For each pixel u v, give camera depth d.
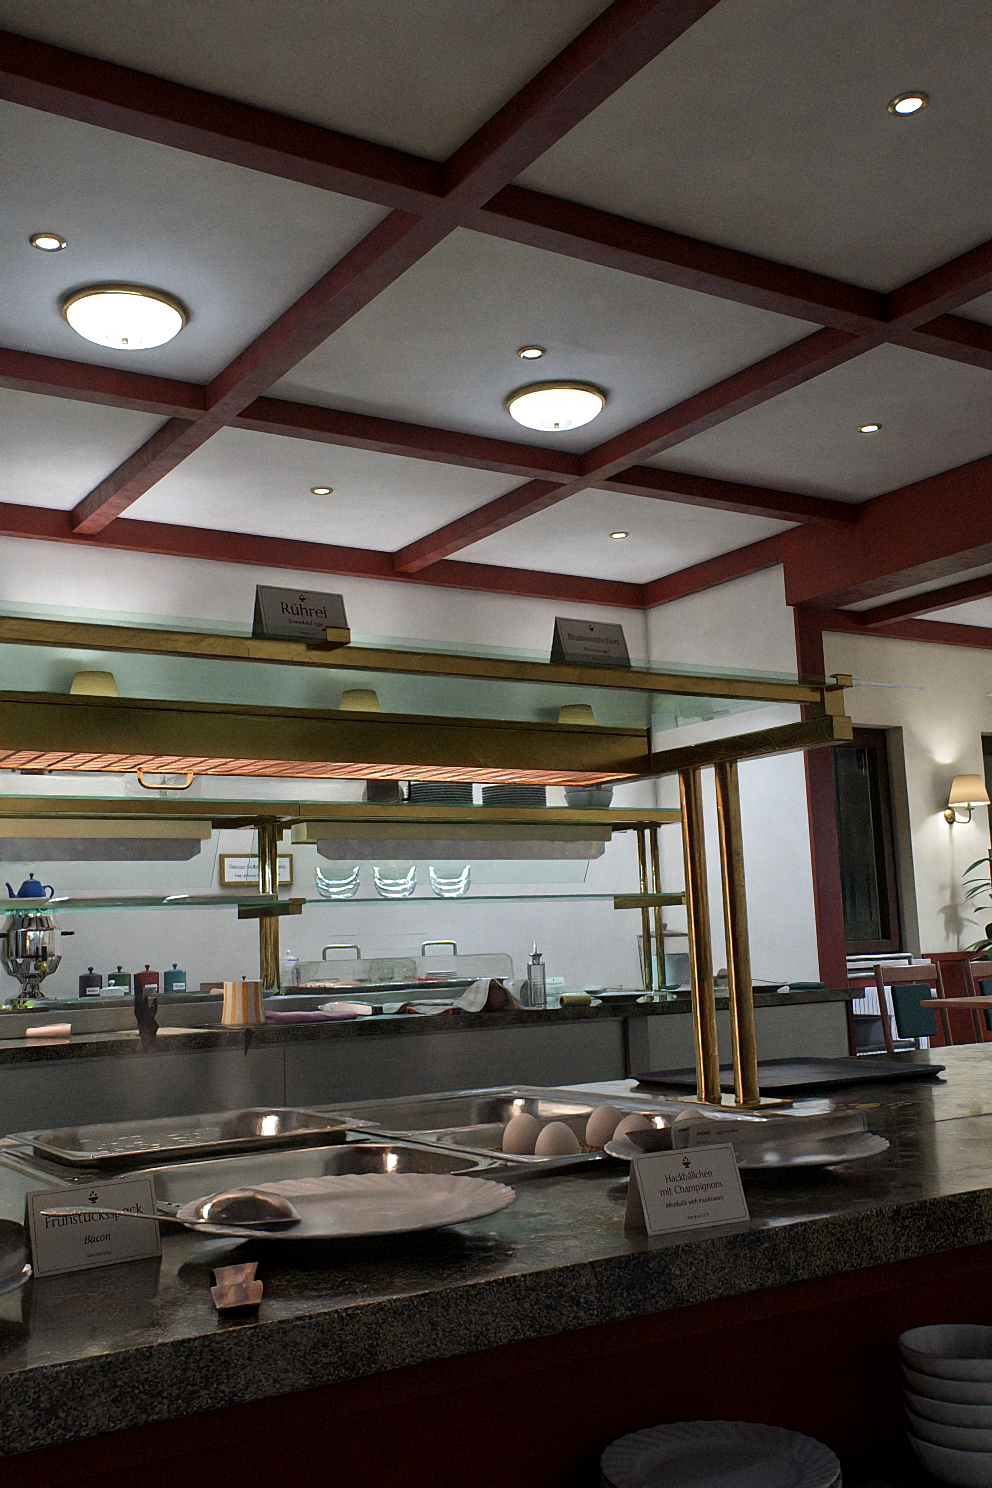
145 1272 0.953
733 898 1.761
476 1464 1.154
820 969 6.427
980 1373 1.260
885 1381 1.399
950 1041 6.628
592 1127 1.535
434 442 5.135
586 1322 0.920
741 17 2.930
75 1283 0.930
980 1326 1.364
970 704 8.910
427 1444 1.133
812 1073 2.066
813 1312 1.363
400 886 6.592
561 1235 1.015
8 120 3.185
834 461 5.697
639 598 7.507
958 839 8.679
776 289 3.979
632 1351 1.248
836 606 6.674
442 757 1.724
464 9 2.868
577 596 7.288
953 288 4.013
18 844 3.347
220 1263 0.970
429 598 6.893
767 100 3.221
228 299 4.082
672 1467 1.172
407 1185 1.153
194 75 3.047
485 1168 1.269
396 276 3.788
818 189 3.613
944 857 8.590
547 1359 0.958
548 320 4.301
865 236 3.867
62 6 2.816
